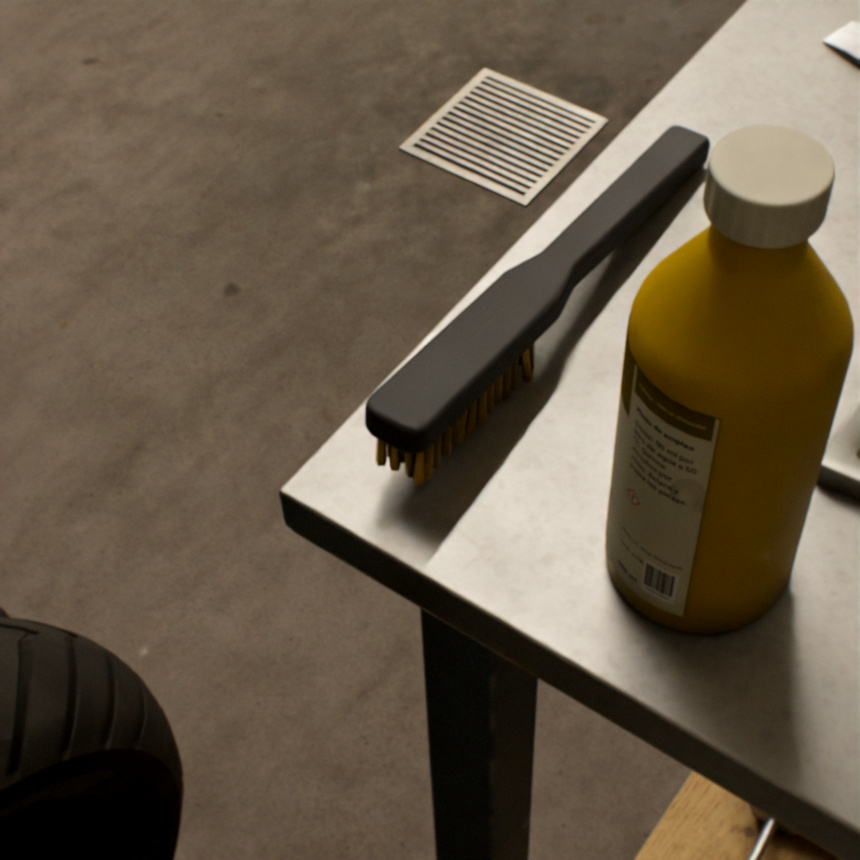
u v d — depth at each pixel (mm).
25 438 1708
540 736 1453
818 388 441
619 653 535
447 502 579
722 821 1203
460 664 665
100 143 2026
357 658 1514
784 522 491
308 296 1834
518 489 582
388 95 2070
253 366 1765
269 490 1650
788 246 412
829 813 496
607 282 650
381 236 1896
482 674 658
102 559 1600
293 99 2072
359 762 1442
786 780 503
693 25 2147
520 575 557
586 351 626
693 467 465
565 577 556
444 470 589
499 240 1885
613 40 2131
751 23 761
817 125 711
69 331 1810
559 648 537
